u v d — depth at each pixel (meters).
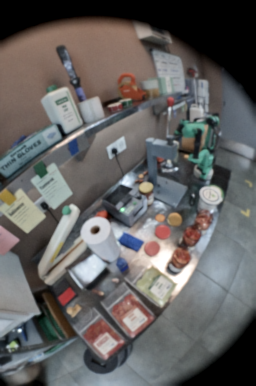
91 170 0.768
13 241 0.378
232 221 1.154
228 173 0.672
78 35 0.290
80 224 0.862
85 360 0.608
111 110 0.444
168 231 0.612
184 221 0.620
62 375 0.726
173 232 0.609
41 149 0.352
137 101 0.501
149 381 0.515
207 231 0.533
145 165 1.032
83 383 0.636
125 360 0.650
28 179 0.330
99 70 0.468
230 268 0.887
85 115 0.403
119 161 0.883
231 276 0.834
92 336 0.404
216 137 1.025
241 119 1.204
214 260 1.030
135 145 0.910
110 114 0.419
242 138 1.431
